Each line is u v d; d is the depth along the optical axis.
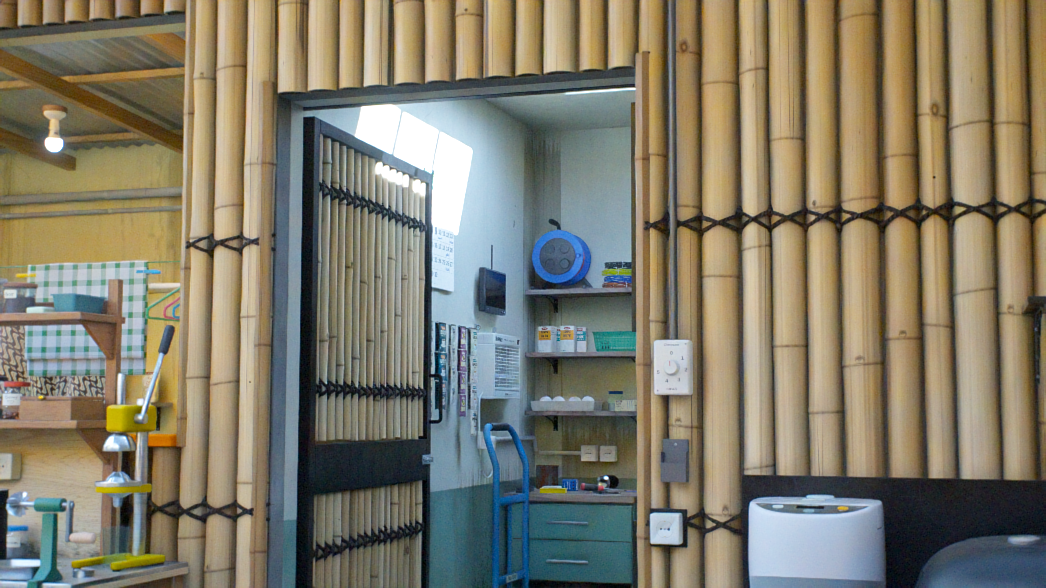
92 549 3.688
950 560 2.596
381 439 4.441
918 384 3.138
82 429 3.554
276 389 3.680
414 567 4.673
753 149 3.283
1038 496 2.993
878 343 3.172
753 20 3.310
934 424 3.113
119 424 3.495
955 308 3.134
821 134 3.237
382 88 3.644
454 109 5.386
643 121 3.365
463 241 5.448
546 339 6.127
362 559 4.209
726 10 3.336
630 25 3.412
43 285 4.224
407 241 4.641
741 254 3.304
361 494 4.217
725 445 3.245
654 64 3.379
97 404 3.656
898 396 3.134
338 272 4.104
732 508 3.233
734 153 3.316
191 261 3.723
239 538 3.617
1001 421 3.094
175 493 3.703
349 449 4.112
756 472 3.216
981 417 3.074
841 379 3.208
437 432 5.129
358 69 3.634
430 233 4.834
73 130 6.787
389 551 4.434
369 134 4.598
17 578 3.214
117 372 3.692
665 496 3.300
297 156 3.830
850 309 3.186
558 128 6.322
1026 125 3.113
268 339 3.645
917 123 3.198
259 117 3.695
